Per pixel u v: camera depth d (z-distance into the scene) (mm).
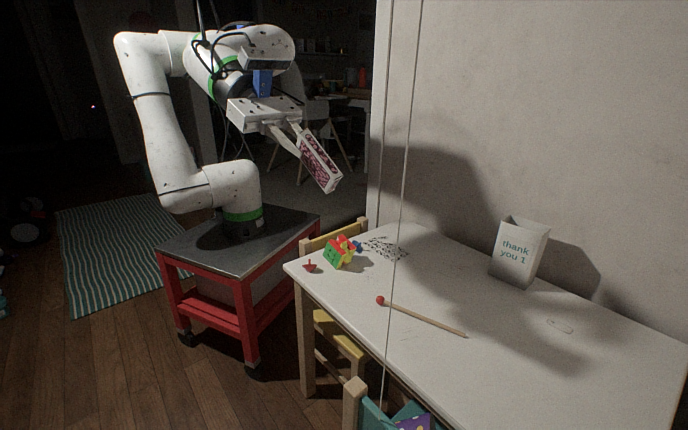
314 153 483
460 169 914
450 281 767
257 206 1069
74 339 1230
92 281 1544
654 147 587
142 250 1812
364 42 4804
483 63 787
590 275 724
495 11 736
